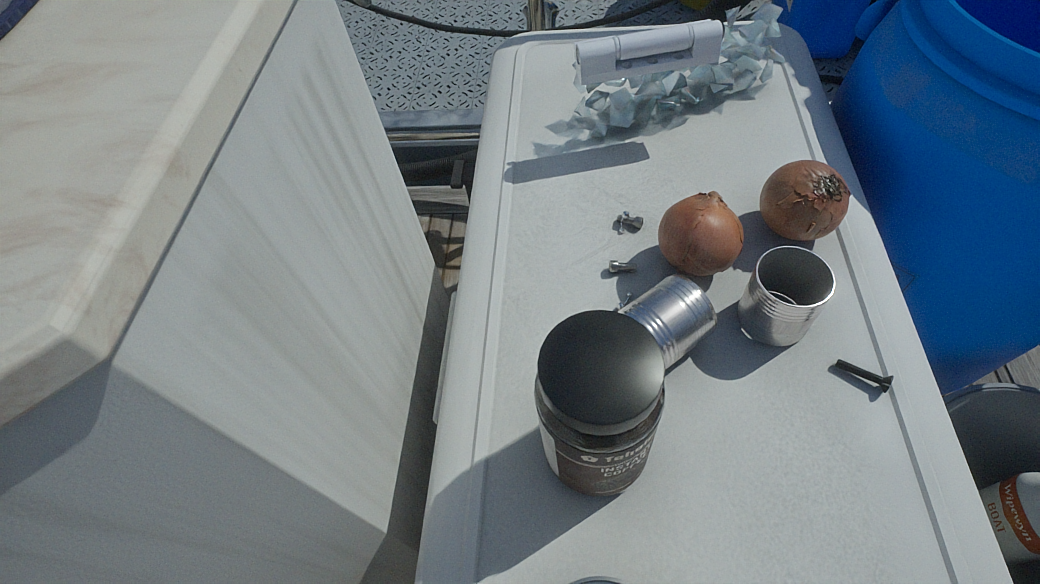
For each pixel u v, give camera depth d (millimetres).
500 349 490
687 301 432
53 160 230
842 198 477
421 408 613
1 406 185
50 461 217
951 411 704
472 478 427
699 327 433
